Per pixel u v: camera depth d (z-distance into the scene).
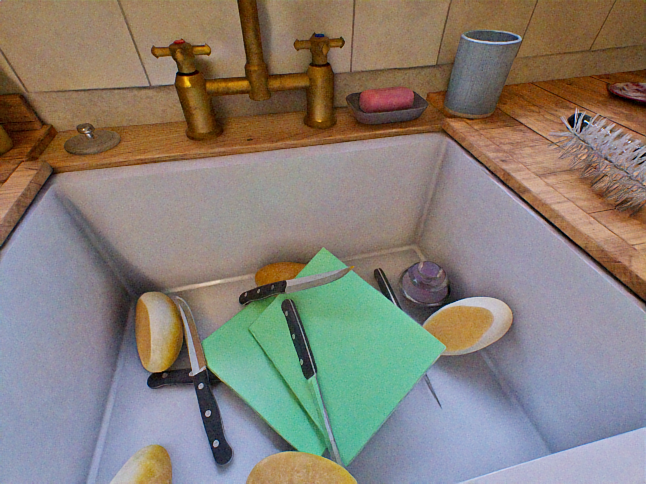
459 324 0.436
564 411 0.366
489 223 0.433
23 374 0.313
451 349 0.444
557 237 0.338
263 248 0.559
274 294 0.493
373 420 0.357
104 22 0.412
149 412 0.428
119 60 0.441
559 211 0.336
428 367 0.365
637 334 0.280
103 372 0.438
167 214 0.469
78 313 0.408
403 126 0.505
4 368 0.295
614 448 0.201
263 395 0.419
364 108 0.505
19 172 0.385
